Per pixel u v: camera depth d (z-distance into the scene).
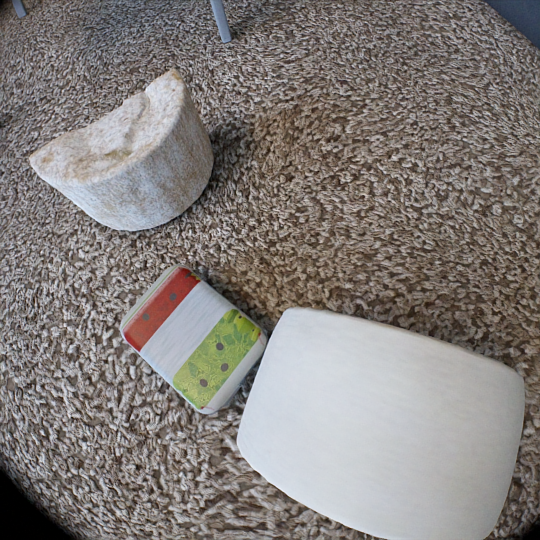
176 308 0.400
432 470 0.172
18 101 0.631
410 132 0.544
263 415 0.228
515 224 0.471
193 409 0.394
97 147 0.391
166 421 0.389
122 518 0.343
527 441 0.359
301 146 0.542
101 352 0.425
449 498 0.168
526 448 0.356
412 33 0.645
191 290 0.408
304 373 0.221
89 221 0.505
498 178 0.503
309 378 0.216
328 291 0.445
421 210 0.487
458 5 0.684
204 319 0.394
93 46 0.683
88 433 0.384
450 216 0.481
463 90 0.578
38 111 0.612
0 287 0.467
